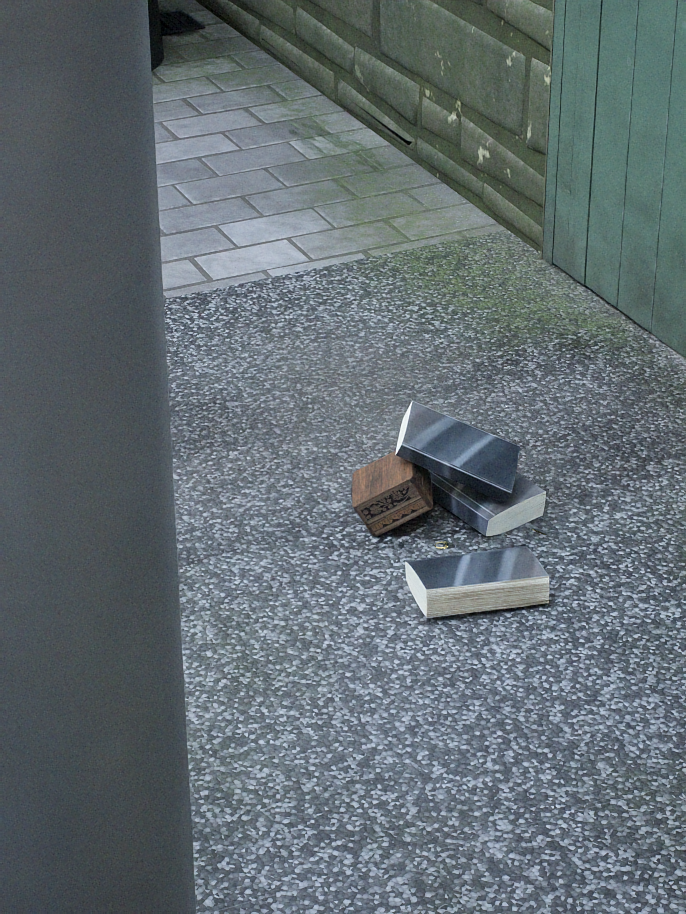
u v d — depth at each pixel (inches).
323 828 94.35
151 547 12.78
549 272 147.53
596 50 136.34
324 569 113.44
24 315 11.44
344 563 113.97
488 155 153.85
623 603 110.36
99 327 11.71
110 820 13.41
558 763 98.42
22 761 12.98
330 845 93.31
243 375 133.77
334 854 92.78
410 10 160.66
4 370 11.57
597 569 113.30
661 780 97.26
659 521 117.68
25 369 11.60
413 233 153.83
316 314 141.68
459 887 90.82
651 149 132.98
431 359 135.63
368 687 103.85
